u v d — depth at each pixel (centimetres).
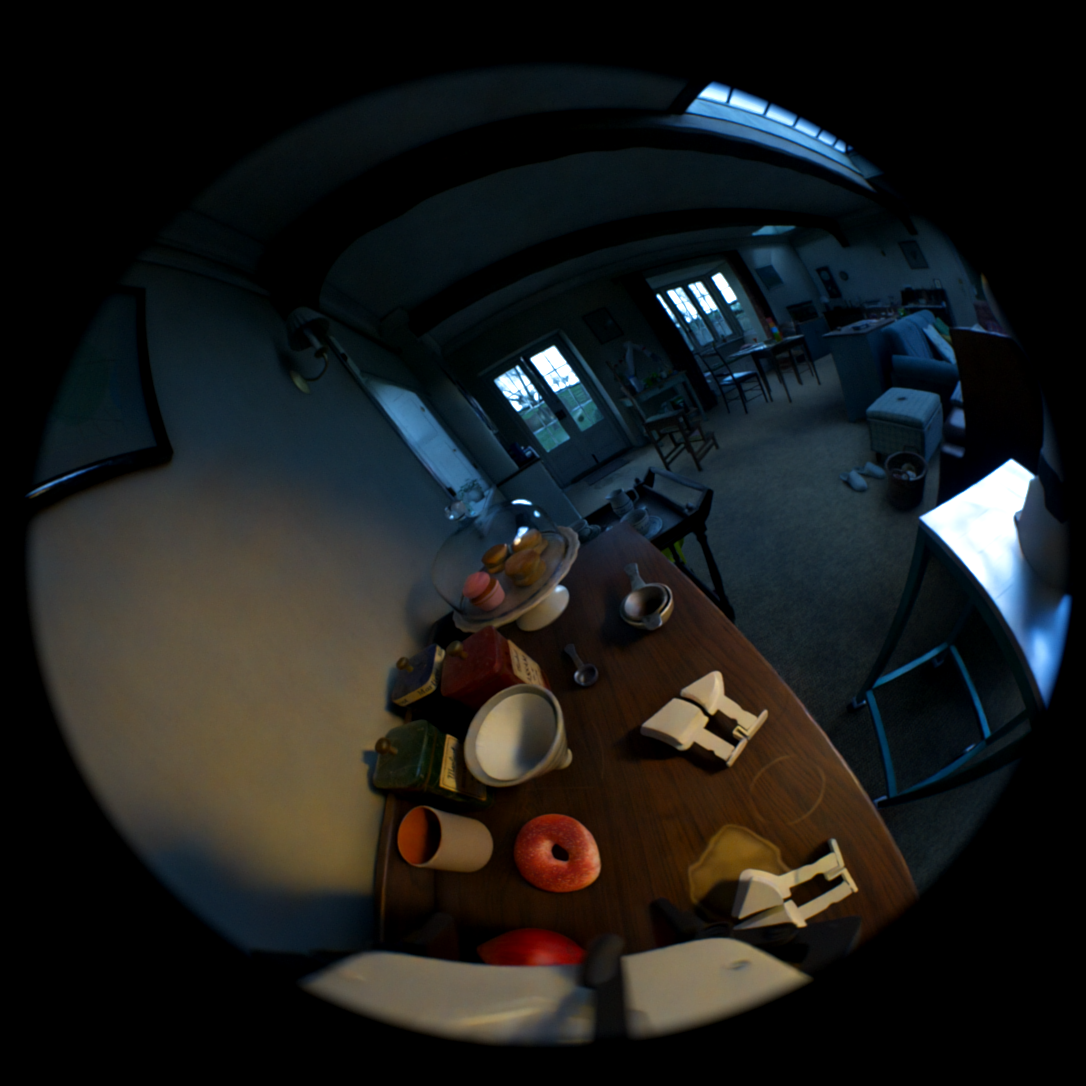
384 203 41.7
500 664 30.9
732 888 8.1
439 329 243.7
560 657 42.9
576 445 414.1
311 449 54.0
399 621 55.0
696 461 238.2
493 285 178.8
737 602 123.4
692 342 397.6
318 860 11.7
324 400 67.5
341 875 11.9
